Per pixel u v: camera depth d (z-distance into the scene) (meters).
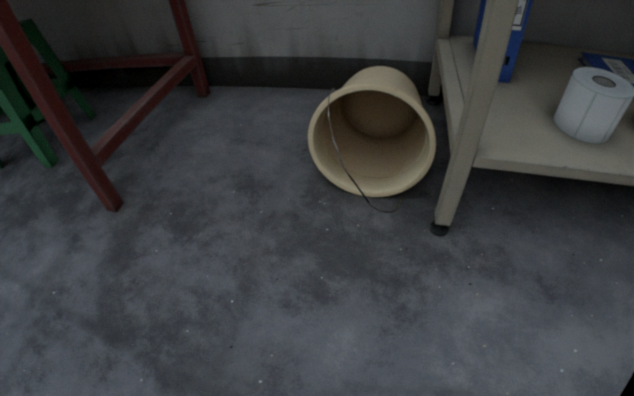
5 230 0.903
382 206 0.808
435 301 0.621
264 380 0.558
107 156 0.842
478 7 0.875
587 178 0.513
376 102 0.932
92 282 0.742
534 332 0.543
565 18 0.809
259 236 0.789
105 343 0.631
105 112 1.335
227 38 1.183
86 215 0.907
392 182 0.822
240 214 0.845
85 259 0.794
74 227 0.879
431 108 1.074
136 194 0.945
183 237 0.812
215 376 0.571
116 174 1.024
